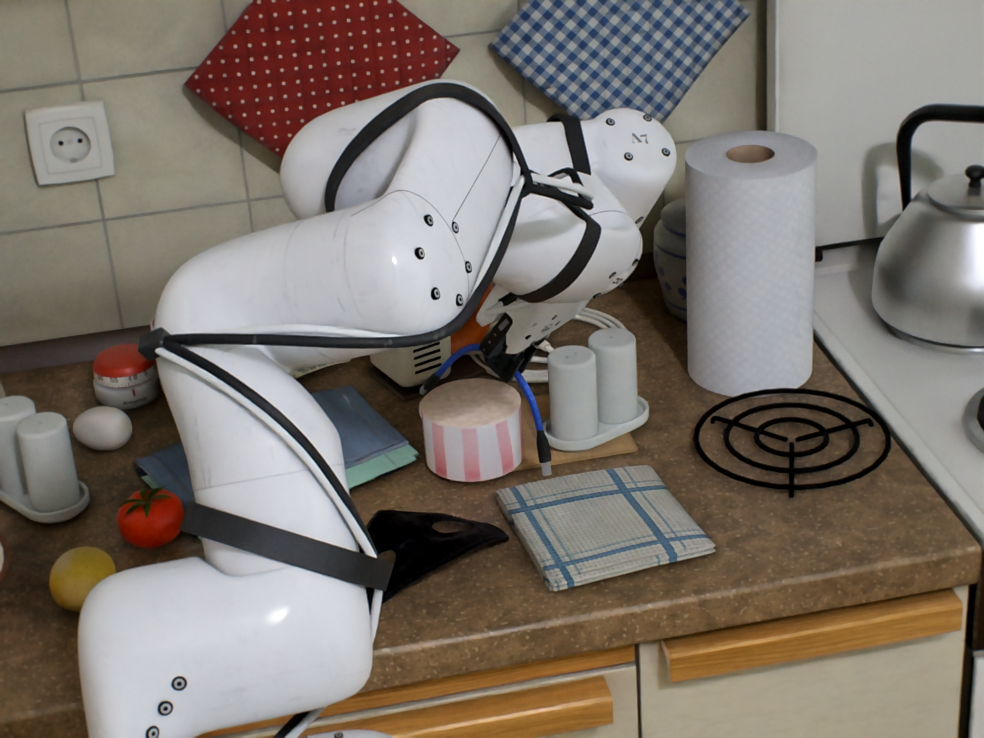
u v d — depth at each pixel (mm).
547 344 1866
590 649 1500
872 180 2009
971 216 1809
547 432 1722
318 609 972
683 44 1894
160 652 950
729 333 1757
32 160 1837
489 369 1857
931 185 1864
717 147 1752
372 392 1841
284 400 989
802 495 1624
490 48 1895
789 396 1782
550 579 1512
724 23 1901
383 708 1514
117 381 1822
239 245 1050
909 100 1976
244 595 965
